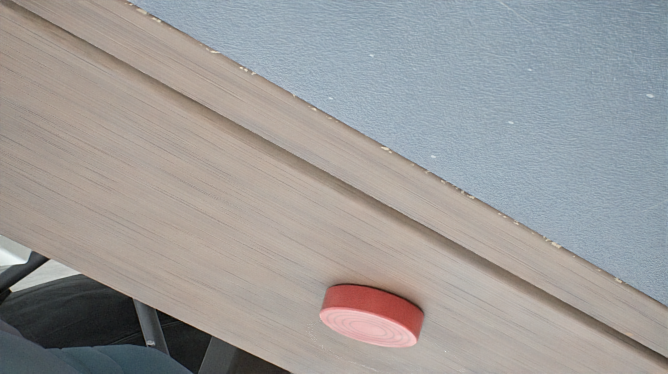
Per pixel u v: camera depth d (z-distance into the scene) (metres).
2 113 0.460
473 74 0.366
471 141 0.397
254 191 0.463
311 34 0.369
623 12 0.325
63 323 2.097
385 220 0.457
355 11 0.354
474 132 0.392
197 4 0.370
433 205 0.438
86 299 2.147
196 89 0.411
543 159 0.395
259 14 0.367
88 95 0.433
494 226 0.440
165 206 0.493
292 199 0.461
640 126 0.367
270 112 0.412
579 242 0.435
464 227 0.446
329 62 0.379
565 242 0.438
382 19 0.354
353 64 0.377
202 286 0.554
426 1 0.342
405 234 0.462
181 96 0.423
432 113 0.389
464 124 0.390
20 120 0.461
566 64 0.350
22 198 0.521
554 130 0.380
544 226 0.432
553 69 0.354
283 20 0.366
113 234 0.529
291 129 0.418
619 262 0.441
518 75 0.360
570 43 0.342
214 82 0.405
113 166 0.475
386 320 0.508
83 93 0.432
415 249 0.471
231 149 0.440
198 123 0.430
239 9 0.367
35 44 0.412
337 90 0.391
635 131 0.370
